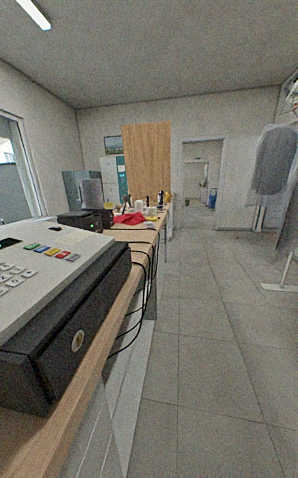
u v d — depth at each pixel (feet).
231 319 4.692
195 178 36.567
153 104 11.011
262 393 3.048
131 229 3.102
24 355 0.531
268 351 3.789
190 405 2.913
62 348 0.648
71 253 1.118
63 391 0.701
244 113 10.339
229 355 3.727
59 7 5.095
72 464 0.808
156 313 4.255
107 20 5.543
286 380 3.234
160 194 6.301
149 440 2.530
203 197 29.564
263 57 7.427
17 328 0.618
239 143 10.941
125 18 5.494
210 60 7.517
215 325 4.512
